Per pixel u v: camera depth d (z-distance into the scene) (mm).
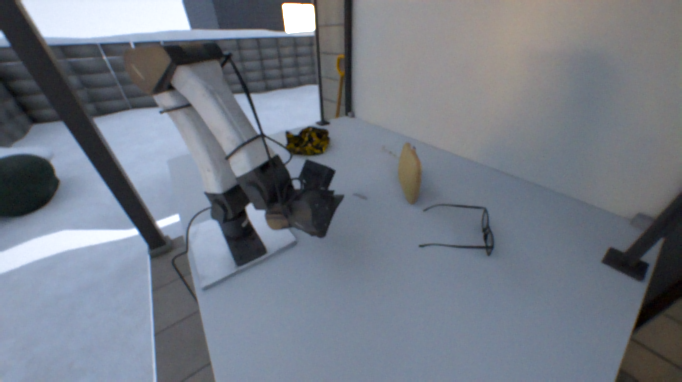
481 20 728
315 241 576
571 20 579
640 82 527
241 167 392
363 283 477
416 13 886
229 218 502
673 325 730
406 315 422
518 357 364
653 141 540
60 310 1220
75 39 3385
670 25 474
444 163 894
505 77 728
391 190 752
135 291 1372
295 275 497
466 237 575
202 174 472
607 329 394
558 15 594
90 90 3687
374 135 1150
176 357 1096
